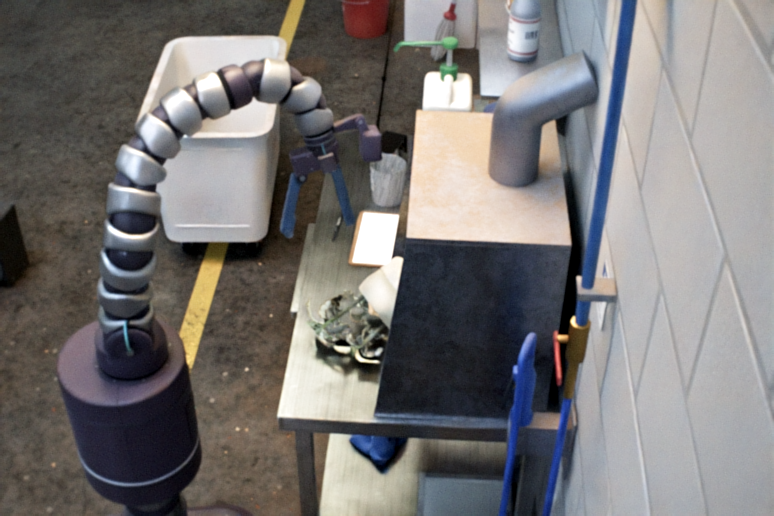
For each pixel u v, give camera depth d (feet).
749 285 2.973
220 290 12.781
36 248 13.445
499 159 6.505
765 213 2.846
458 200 6.450
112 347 6.904
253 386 11.473
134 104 16.459
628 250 4.981
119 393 7.010
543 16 8.477
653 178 4.451
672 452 3.836
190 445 7.638
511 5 7.637
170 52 13.472
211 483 10.365
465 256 6.204
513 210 6.368
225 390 11.419
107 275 6.674
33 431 10.870
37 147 15.455
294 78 6.734
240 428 10.971
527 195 6.498
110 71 17.384
